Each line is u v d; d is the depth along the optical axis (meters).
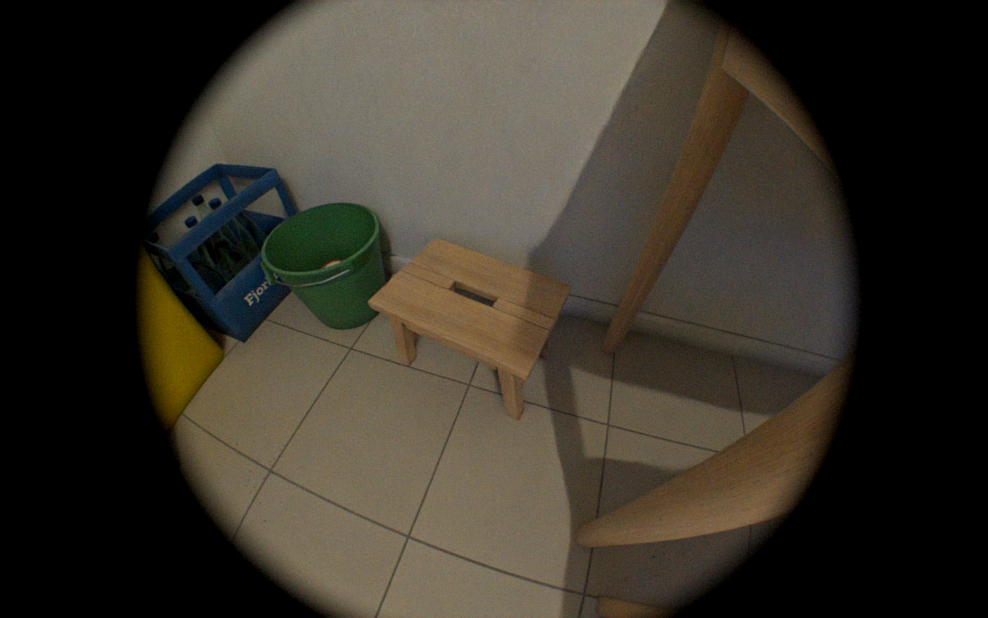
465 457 0.641
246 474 0.587
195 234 0.611
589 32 0.437
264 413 0.681
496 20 0.459
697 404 0.722
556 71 0.492
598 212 0.658
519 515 0.570
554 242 0.747
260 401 0.700
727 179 0.527
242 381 0.731
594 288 0.814
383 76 0.574
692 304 0.754
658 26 0.402
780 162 0.473
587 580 0.496
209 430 0.640
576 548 0.532
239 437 0.638
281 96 0.659
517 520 0.564
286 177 0.846
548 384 0.756
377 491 0.589
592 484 0.608
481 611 0.463
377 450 0.643
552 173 0.627
